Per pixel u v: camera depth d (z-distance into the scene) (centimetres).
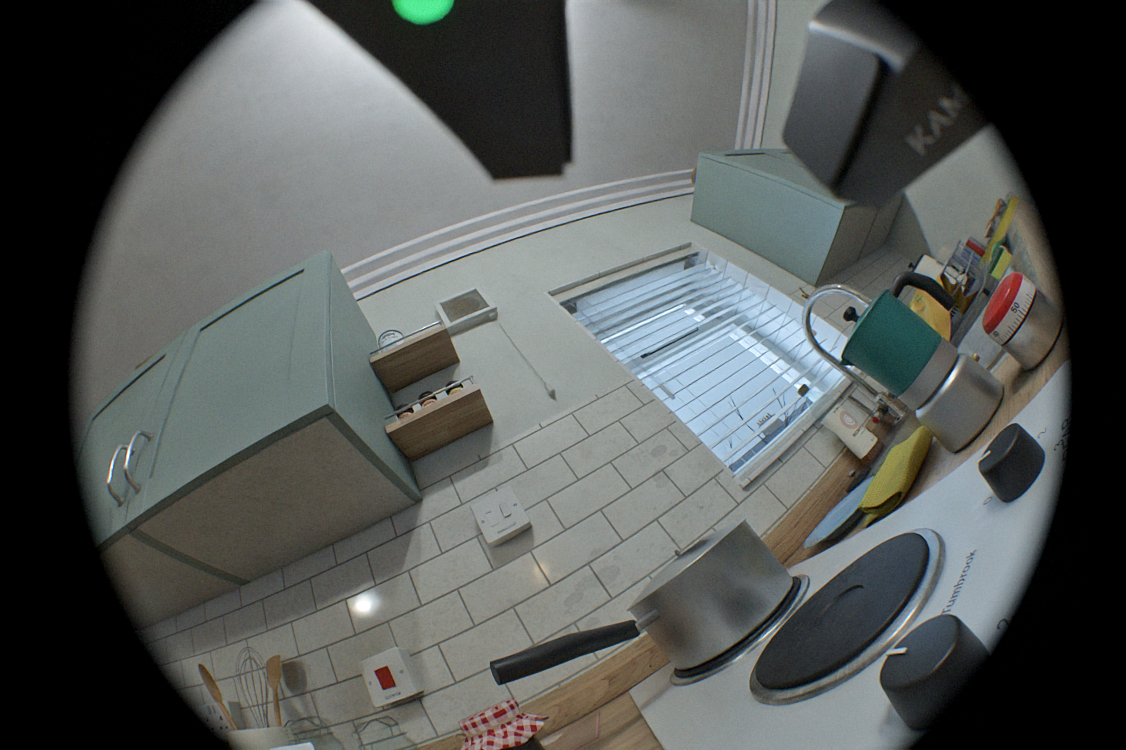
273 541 47.9
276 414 38.9
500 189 132.2
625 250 125.7
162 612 37.2
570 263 121.1
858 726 6.2
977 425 17.0
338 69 69.2
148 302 71.1
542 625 48.7
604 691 39.9
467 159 116.3
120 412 44.2
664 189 164.2
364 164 97.1
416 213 120.6
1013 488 7.5
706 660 25.5
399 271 124.1
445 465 69.9
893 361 23.5
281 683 37.5
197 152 57.2
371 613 49.4
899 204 113.1
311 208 96.1
